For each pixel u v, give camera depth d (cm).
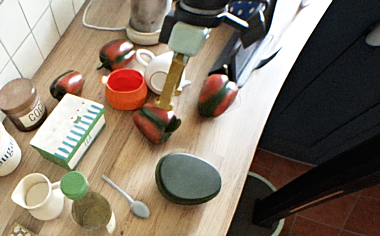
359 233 103.8
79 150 50.0
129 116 52.7
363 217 104.5
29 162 57.5
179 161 42.4
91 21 62.5
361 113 81.0
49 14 55.9
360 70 71.6
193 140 47.5
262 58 46.3
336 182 57.8
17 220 55.3
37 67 62.6
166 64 43.1
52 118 49.9
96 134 52.2
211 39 50.7
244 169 43.4
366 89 75.0
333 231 106.3
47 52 62.7
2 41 48.7
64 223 52.0
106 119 54.1
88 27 62.2
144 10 47.2
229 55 44.7
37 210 45.9
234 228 103.6
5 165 54.0
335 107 82.0
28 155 58.0
